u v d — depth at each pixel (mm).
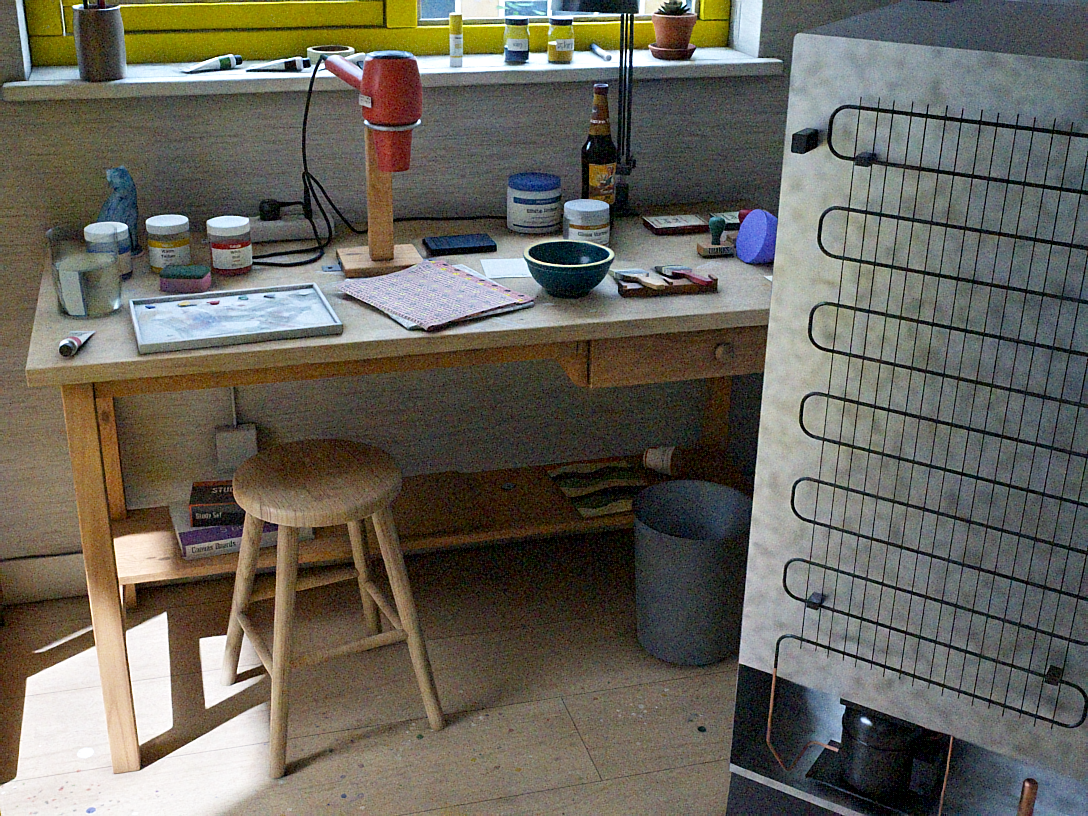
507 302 2180
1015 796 2029
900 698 1868
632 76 2616
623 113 2640
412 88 2080
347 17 2660
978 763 2045
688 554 2486
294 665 2255
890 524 1767
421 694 2506
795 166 1693
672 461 2852
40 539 2738
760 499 1883
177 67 2543
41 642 2643
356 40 2670
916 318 1674
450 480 2824
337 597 2811
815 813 2021
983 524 1693
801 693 2178
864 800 2016
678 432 3049
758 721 2146
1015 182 1533
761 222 2413
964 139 1571
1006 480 1681
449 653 2630
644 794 2259
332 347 2038
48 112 2427
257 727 2408
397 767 2313
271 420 2773
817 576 1875
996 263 1599
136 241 2411
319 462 2331
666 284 2269
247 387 2731
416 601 2801
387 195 2315
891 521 1765
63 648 2625
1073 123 1501
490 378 2870
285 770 2302
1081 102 1490
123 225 2284
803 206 1705
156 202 2540
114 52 2392
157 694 2493
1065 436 1623
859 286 1701
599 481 2844
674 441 3055
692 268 2404
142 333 2041
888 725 1945
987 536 1720
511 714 2455
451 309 2145
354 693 2506
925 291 1657
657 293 2265
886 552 1784
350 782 2276
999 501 1695
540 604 2798
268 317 2113
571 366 2265
